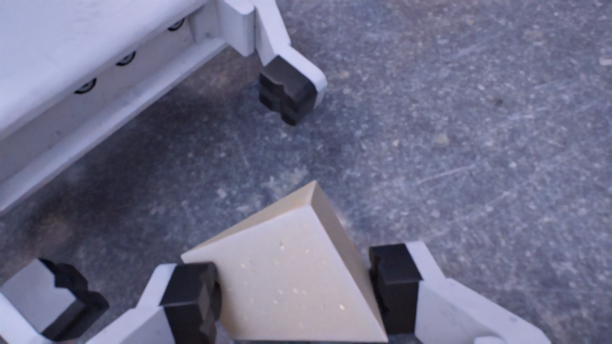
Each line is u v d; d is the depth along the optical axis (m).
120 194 0.184
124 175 0.191
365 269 0.101
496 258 0.143
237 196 0.175
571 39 0.204
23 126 0.098
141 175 0.190
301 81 0.109
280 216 0.073
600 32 0.204
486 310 0.071
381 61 0.214
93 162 0.199
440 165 0.170
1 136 0.086
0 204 0.103
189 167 0.188
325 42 0.230
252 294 0.092
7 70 0.087
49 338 0.077
